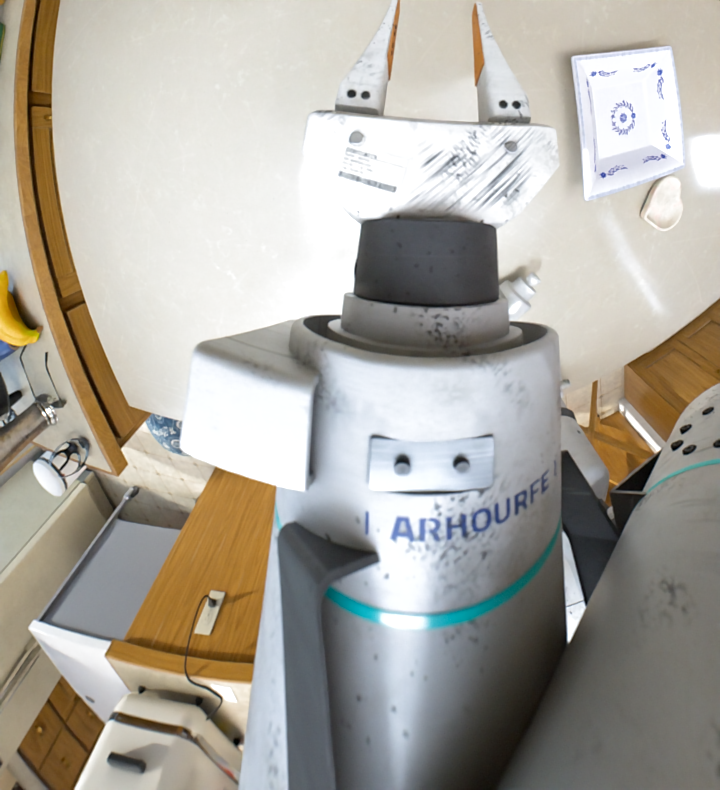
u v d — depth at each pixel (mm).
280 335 70
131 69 467
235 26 523
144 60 477
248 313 359
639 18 613
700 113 562
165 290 336
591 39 586
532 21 584
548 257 453
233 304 360
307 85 509
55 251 276
